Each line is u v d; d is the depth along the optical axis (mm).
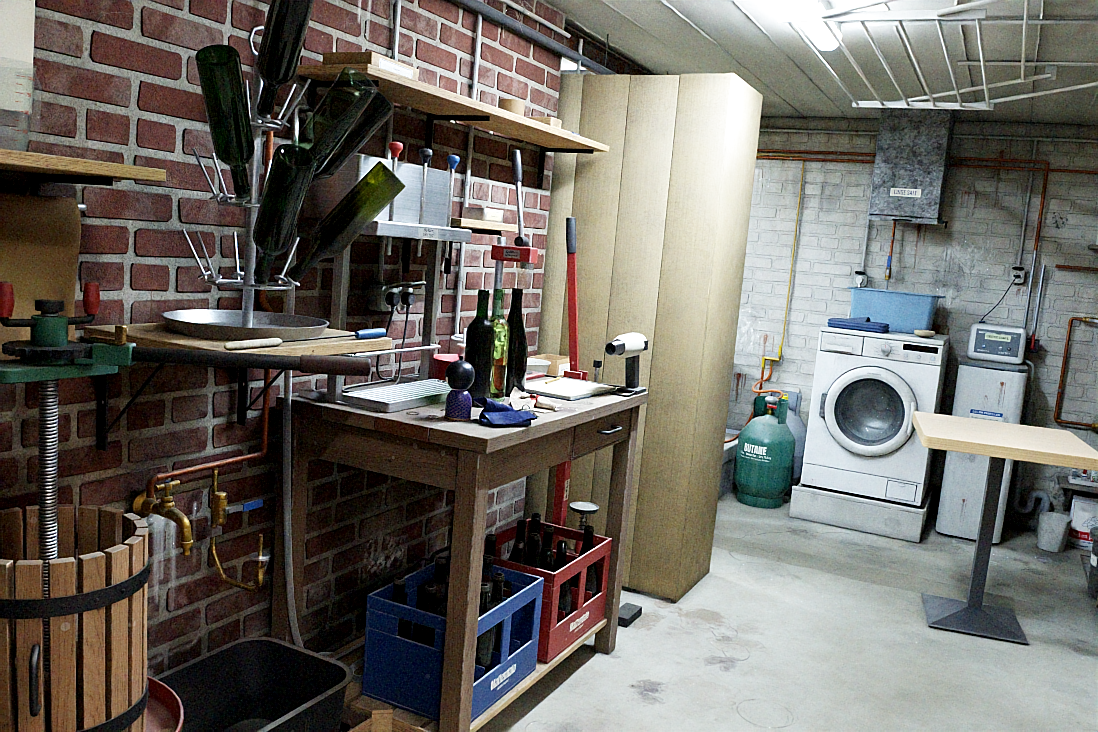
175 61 1859
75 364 1420
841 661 2986
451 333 2948
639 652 2933
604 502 3461
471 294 3030
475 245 3011
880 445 4469
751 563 3903
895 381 4409
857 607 3485
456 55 2755
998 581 3921
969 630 3294
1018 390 4346
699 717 2543
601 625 2849
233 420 2152
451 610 2047
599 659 2858
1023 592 3802
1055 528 4409
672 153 3233
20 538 1556
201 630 2147
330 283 2391
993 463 3345
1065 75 3537
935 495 5006
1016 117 4535
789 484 4830
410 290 2624
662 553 3370
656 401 3332
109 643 1420
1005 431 3395
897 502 4565
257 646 2196
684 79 3185
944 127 4482
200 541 2108
